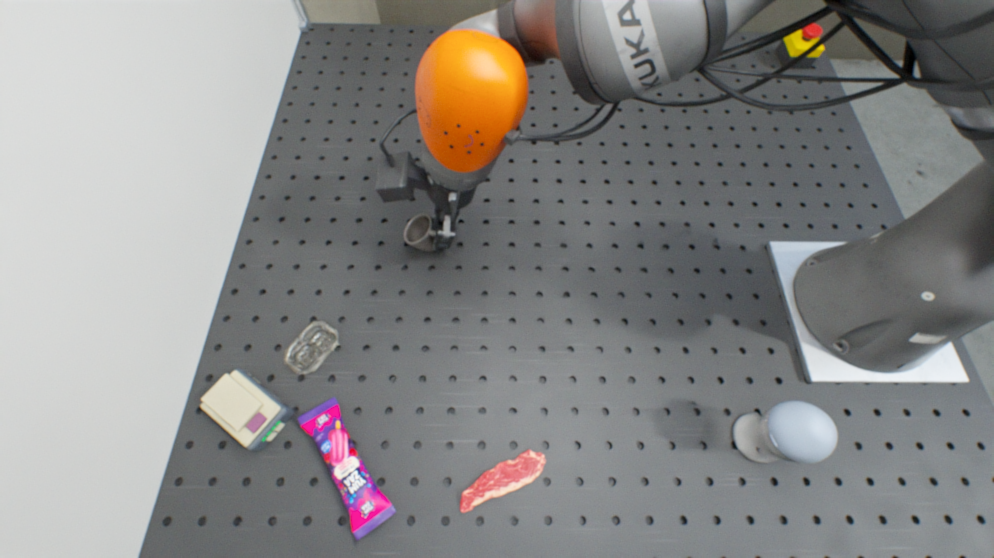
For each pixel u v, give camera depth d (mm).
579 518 635
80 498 509
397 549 603
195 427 666
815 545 617
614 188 880
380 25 1081
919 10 293
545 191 873
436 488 637
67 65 488
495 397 695
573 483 644
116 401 556
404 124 942
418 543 607
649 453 664
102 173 533
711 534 620
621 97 424
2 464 428
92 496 524
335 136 922
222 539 603
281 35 969
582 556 604
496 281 784
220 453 651
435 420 678
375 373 707
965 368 737
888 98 2136
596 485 644
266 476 639
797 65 1039
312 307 754
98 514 532
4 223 427
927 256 578
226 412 627
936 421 695
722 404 699
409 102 970
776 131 967
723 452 667
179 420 667
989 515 638
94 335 524
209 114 730
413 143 919
